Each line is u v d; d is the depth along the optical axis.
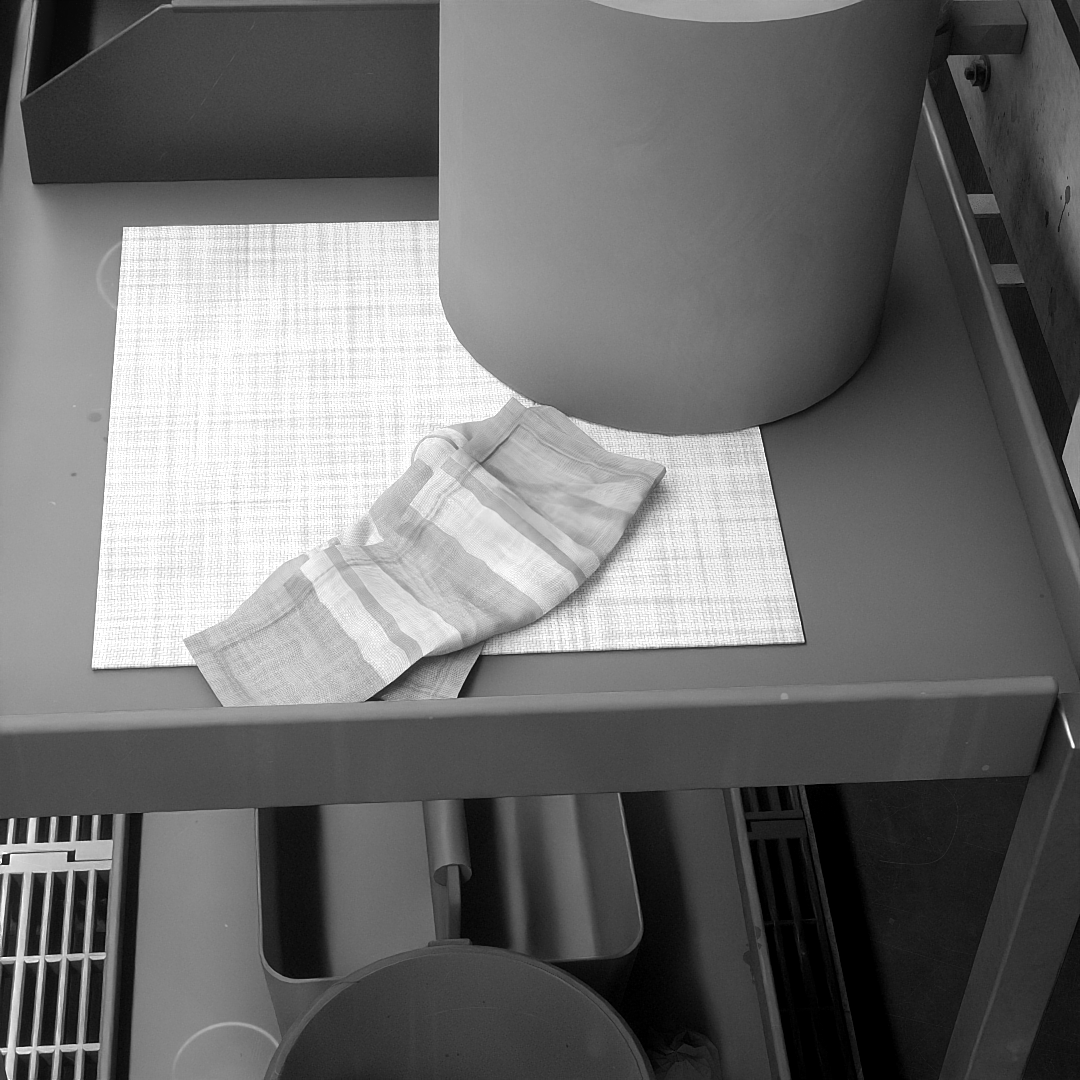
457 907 1.395
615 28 0.788
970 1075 0.945
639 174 0.828
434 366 0.943
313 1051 1.313
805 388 0.921
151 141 1.009
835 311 0.901
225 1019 1.523
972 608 0.862
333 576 0.826
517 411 0.903
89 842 1.802
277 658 0.826
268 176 1.027
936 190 1.013
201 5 0.962
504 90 0.837
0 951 1.729
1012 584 0.871
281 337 0.952
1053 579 0.862
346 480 0.895
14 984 1.710
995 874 1.958
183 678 0.825
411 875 1.604
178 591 0.852
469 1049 1.387
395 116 1.009
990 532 0.890
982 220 2.270
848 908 1.928
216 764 0.789
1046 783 0.820
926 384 0.948
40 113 0.994
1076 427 0.686
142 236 0.995
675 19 0.779
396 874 1.604
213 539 0.871
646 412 0.910
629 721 0.790
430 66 0.992
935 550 0.882
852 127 0.832
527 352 0.913
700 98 0.801
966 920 1.924
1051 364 2.063
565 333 0.894
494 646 0.838
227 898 1.589
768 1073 1.508
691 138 0.814
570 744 0.797
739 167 0.824
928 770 0.823
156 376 0.933
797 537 0.885
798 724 0.799
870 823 1.991
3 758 0.778
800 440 0.922
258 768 0.793
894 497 0.902
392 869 1.607
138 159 1.015
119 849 1.578
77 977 2.066
